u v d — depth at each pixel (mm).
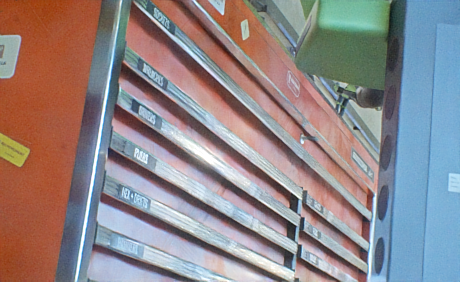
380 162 1632
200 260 1704
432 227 1501
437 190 1519
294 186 2136
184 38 1558
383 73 1887
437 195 1517
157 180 1534
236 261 1876
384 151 1611
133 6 1451
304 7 1899
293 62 2094
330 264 2435
